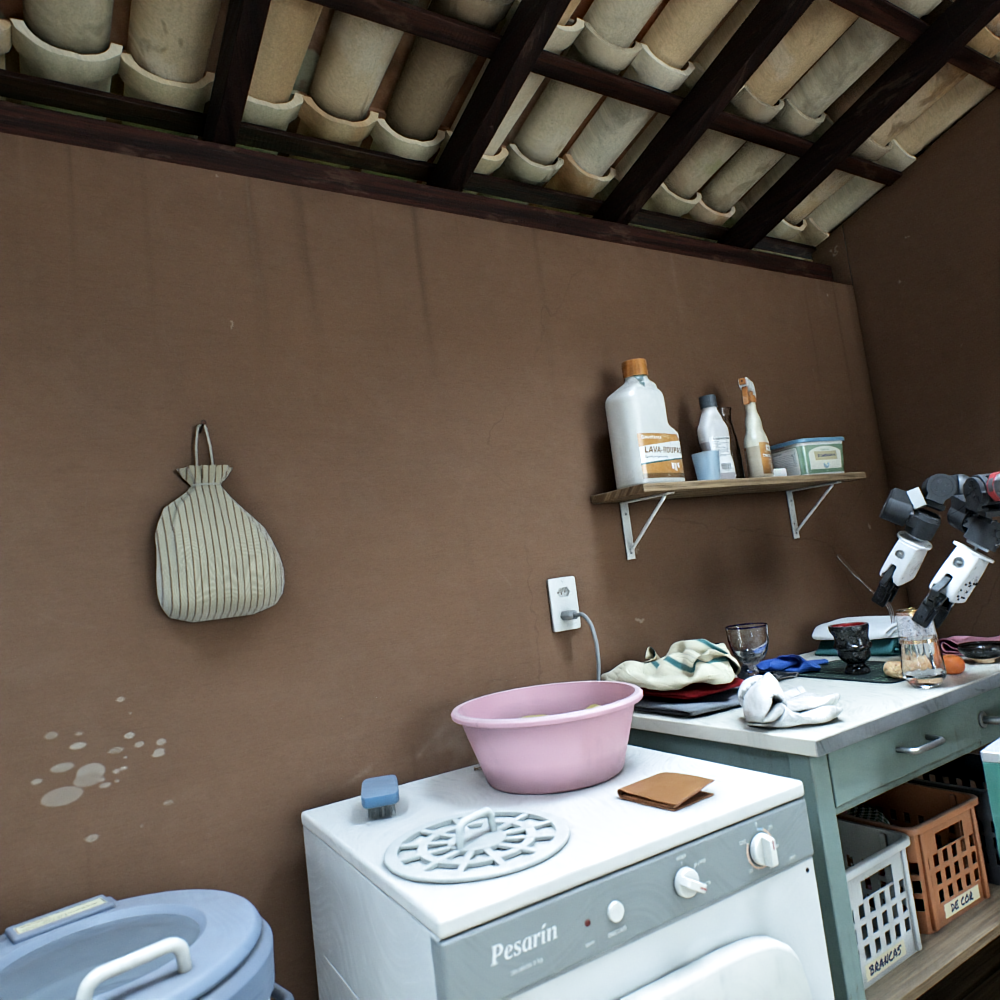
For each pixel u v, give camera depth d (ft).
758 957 3.208
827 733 4.014
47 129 4.337
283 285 4.748
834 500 7.520
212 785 4.096
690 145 6.114
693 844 3.259
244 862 4.123
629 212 6.669
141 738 3.948
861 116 6.545
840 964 3.902
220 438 4.397
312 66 5.229
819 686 5.280
